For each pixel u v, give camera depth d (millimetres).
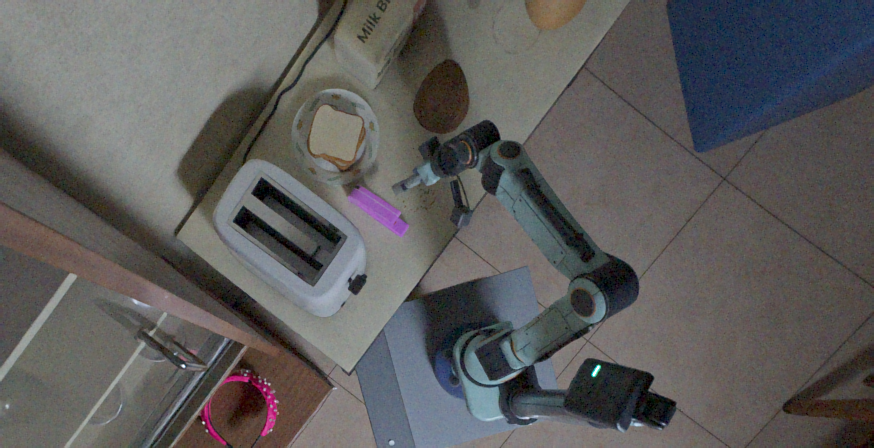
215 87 1056
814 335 2063
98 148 889
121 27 783
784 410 2077
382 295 1270
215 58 1002
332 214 1072
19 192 379
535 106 1232
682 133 2013
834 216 2030
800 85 1574
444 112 1154
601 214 2038
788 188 2024
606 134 2016
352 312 1274
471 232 2050
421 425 1408
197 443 1300
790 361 2072
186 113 1028
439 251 1260
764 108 1694
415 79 1231
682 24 1913
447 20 1221
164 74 913
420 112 1174
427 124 1182
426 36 1224
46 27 689
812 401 1981
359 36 1131
